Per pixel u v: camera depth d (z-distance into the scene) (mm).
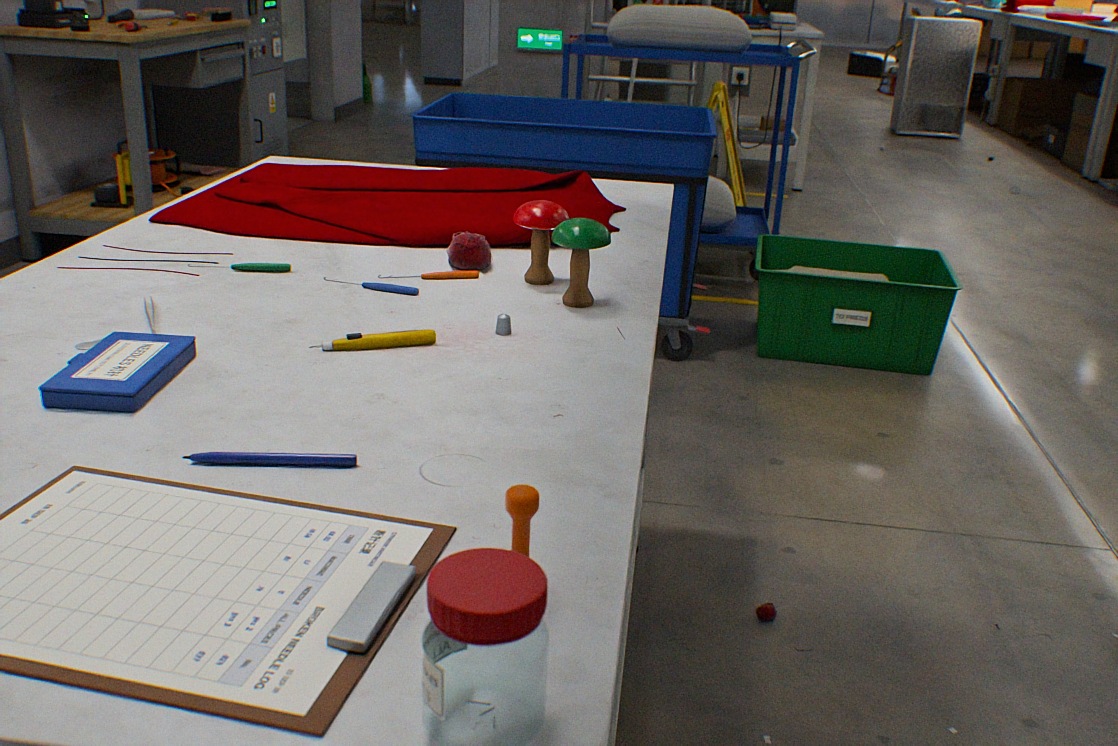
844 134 7988
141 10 4352
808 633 1993
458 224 1512
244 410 953
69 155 4241
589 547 760
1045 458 2767
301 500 804
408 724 578
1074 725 1782
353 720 579
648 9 3942
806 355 3340
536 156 3071
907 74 7889
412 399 993
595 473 869
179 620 650
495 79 10331
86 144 4355
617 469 877
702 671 1872
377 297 1276
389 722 579
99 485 804
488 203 1737
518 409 983
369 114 7825
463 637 535
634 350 1145
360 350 1107
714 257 4494
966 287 4243
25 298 1212
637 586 2115
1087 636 2026
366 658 625
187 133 4859
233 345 1103
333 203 1631
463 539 762
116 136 4580
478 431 934
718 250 4606
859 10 16772
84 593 672
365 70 8505
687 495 2485
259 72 4862
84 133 4334
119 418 925
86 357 999
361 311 1224
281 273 1349
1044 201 5948
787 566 2212
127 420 922
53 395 933
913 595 2131
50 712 574
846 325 3270
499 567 562
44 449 863
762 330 3333
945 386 3216
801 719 1765
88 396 931
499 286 1340
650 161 3042
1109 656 1969
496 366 1082
